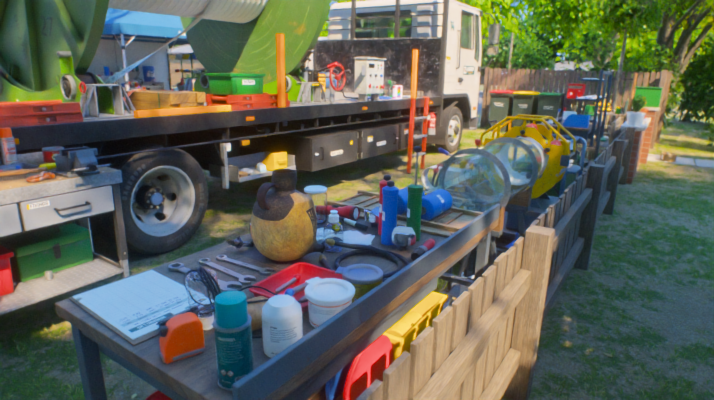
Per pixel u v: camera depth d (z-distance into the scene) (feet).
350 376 4.407
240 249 4.766
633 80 30.595
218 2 13.998
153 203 10.630
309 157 14.889
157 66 40.535
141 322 3.306
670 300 9.036
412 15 21.733
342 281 3.500
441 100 21.802
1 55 12.439
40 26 10.828
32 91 11.301
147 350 3.008
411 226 5.054
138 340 3.094
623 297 9.130
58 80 10.642
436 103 21.391
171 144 12.624
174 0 12.895
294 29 14.982
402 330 5.886
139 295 3.702
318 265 4.424
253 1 14.927
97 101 10.302
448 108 24.289
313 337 2.900
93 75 10.085
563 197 7.657
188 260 4.461
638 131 18.610
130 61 38.409
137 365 2.981
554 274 8.262
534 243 5.539
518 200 8.179
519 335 5.901
